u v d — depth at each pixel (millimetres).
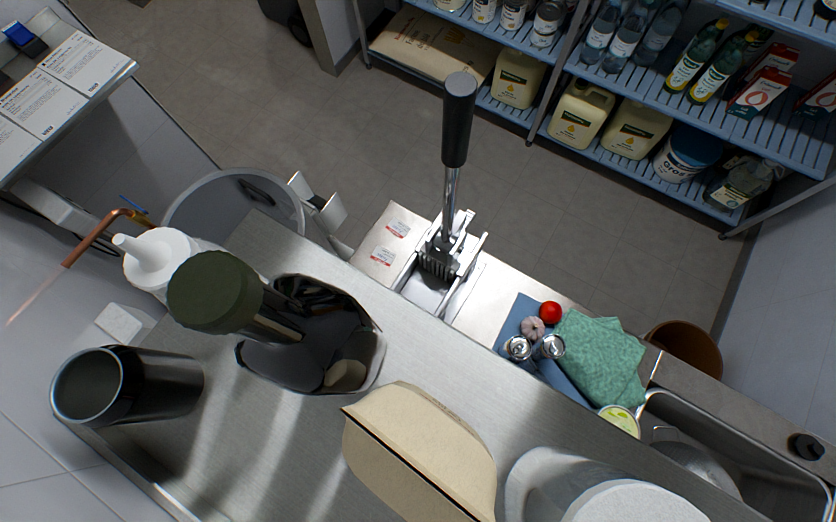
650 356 949
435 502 248
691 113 1540
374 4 2332
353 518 374
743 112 1499
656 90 1580
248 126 2258
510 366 417
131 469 361
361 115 2266
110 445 370
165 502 352
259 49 2452
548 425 397
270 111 2290
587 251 1958
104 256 1317
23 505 271
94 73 1039
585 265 1934
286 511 377
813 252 1477
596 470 383
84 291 816
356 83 2344
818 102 1447
